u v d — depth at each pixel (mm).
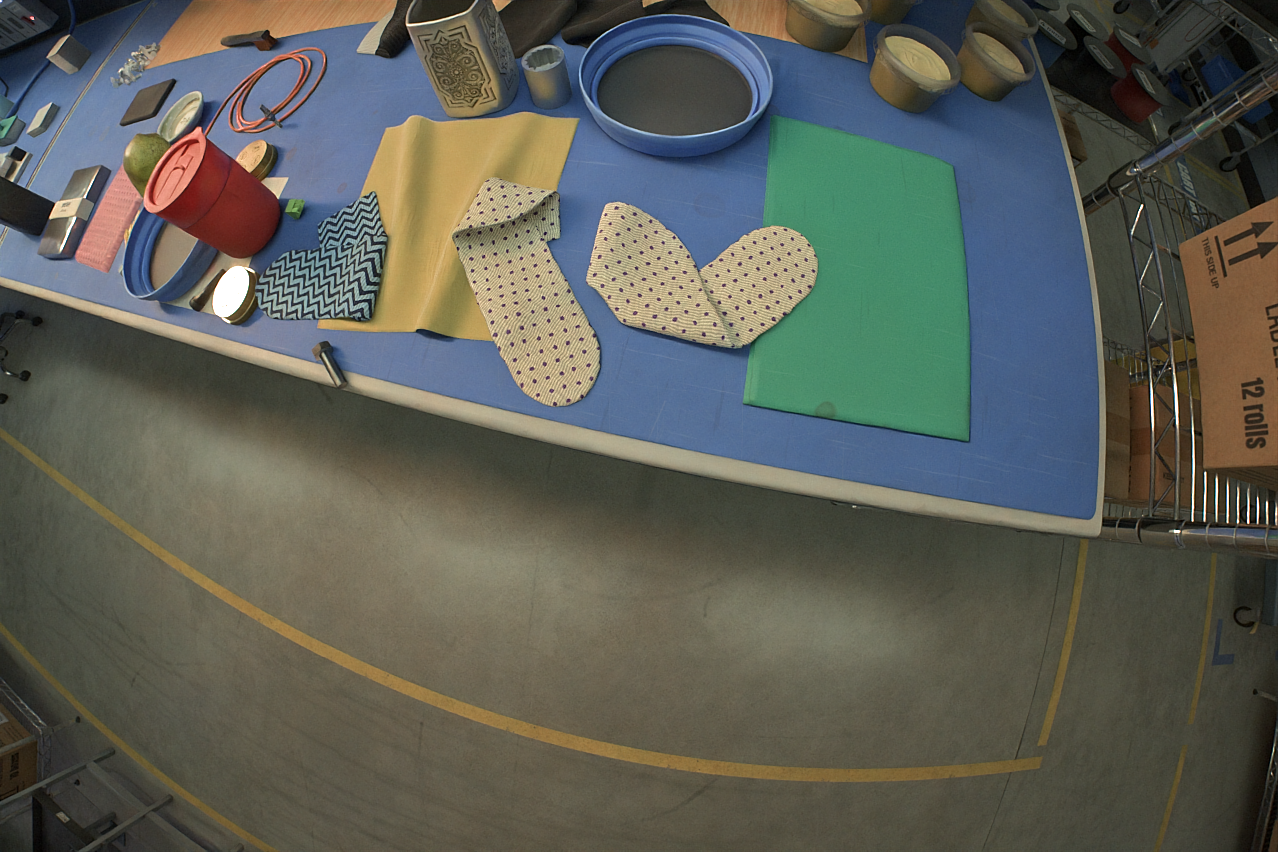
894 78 340
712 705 1081
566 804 1016
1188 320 1296
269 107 389
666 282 325
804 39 377
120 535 1146
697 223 343
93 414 1246
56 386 1276
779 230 333
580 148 358
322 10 425
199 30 446
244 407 1248
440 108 373
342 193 356
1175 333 295
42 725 942
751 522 1179
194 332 335
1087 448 305
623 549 1169
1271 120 1243
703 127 358
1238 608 1015
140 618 1083
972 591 1123
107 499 1173
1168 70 1441
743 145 358
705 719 1073
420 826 984
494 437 1227
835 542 1165
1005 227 346
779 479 307
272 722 1036
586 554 1166
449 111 360
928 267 330
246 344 329
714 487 1198
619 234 326
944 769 1006
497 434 1228
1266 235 209
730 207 346
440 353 324
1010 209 350
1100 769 955
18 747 732
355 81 388
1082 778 954
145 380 1273
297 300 332
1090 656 1053
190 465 1206
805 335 321
